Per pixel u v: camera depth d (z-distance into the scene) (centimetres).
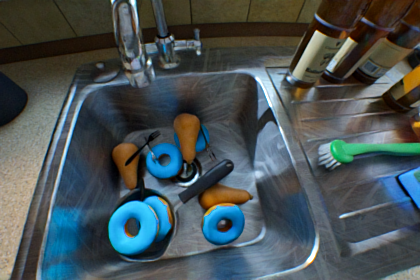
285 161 27.5
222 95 39.9
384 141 28.2
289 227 27.0
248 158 43.8
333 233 20.4
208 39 40.3
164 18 26.2
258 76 33.9
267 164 34.3
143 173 41.0
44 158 23.9
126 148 37.1
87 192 28.2
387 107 32.5
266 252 27.0
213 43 39.5
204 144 42.0
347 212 22.2
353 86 35.0
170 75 33.2
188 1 33.8
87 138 30.6
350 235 20.8
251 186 40.4
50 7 29.5
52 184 22.1
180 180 40.5
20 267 17.1
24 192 21.6
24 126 27.0
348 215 21.8
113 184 37.2
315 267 18.5
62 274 19.6
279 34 42.2
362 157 26.4
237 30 40.5
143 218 27.1
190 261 28.8
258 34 41.6
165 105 39.8
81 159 28.1
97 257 26.8
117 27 9.8
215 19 38.3
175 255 32.8
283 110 29.8
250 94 37.9
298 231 24.4
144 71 11.9
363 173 25.1
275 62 36.8
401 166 25.9
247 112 42.2
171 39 29.3
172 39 29.4
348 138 28.2
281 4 36.7
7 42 33.0
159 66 34.0
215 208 30.8
